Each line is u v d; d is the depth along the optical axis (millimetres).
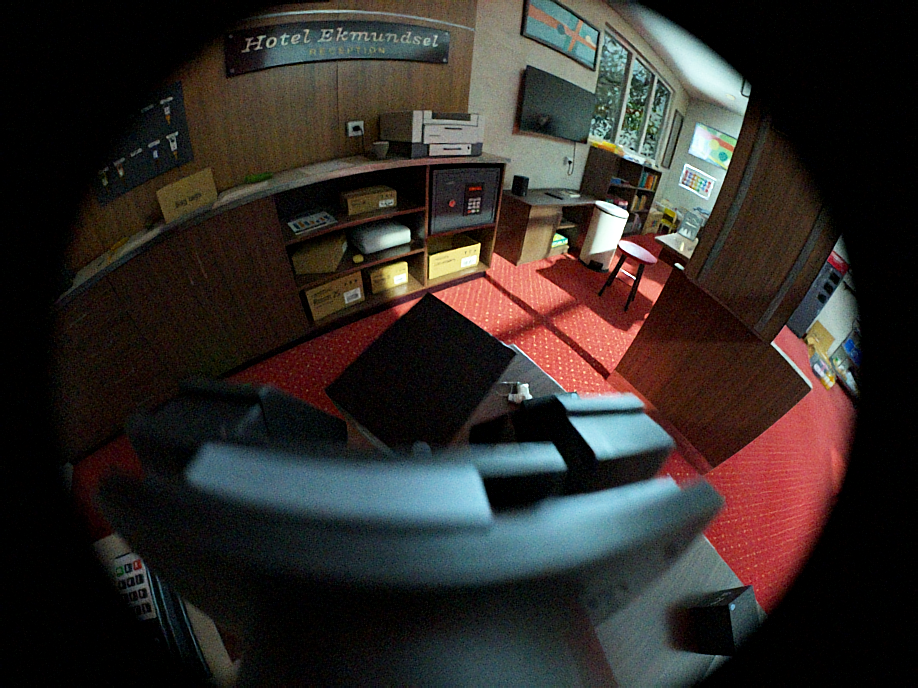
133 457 850
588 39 1141
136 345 767
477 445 131
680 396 1067
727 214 591
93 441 710
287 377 1336
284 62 647
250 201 808
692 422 1037
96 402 676
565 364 1514
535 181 2150
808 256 377
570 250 2532
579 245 2506
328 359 1437
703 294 822
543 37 1065
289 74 723
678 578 222
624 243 1766
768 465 1017
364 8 594
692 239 1389
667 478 1050
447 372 139
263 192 819
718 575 208
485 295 1896
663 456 51
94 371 623
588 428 55
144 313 736
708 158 2624
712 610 155
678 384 1060
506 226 2091
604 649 176
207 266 854
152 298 736
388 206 1328
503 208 2022
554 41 1111
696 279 806
